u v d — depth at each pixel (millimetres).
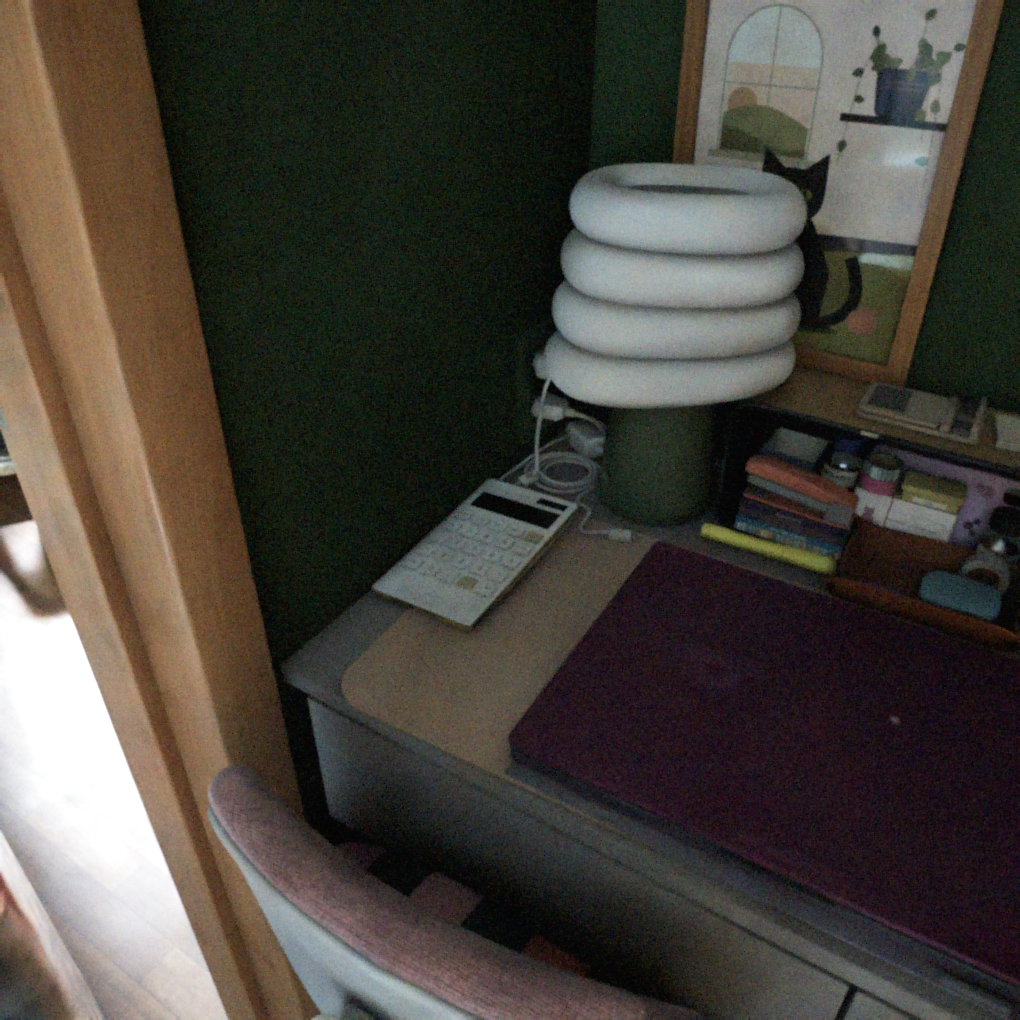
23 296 451
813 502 760
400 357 674
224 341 518
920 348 751
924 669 604
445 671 650
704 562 707
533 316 837
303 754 726
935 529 754
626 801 526
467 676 646
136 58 399
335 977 499
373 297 624
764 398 743
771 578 689
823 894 472
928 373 757
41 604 1908
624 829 531
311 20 498
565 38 735
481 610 696
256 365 547
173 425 486
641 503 805
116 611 570
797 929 481
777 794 523
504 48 666
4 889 724
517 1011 391
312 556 656
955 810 510
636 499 805
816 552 772
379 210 601
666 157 794
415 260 653
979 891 467
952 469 766
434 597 712
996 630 653
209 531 535
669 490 793
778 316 681
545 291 842
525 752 557
